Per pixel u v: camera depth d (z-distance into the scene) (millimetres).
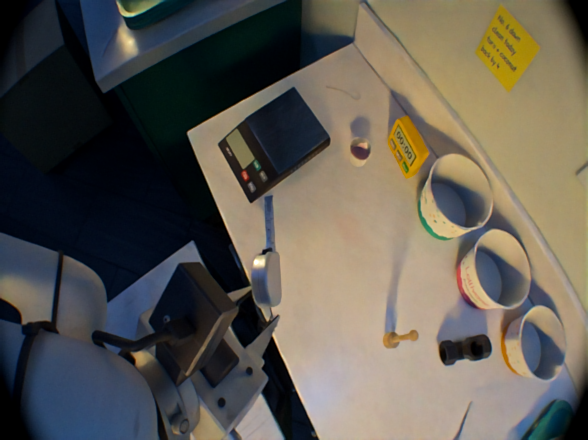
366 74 637
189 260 529
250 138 545
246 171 531
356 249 502
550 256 414
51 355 117
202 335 167
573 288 401
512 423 408
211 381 217
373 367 439
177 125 887
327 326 458
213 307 167
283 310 465
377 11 579
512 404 418
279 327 456
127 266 1391
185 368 168
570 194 362
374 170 555
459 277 477
